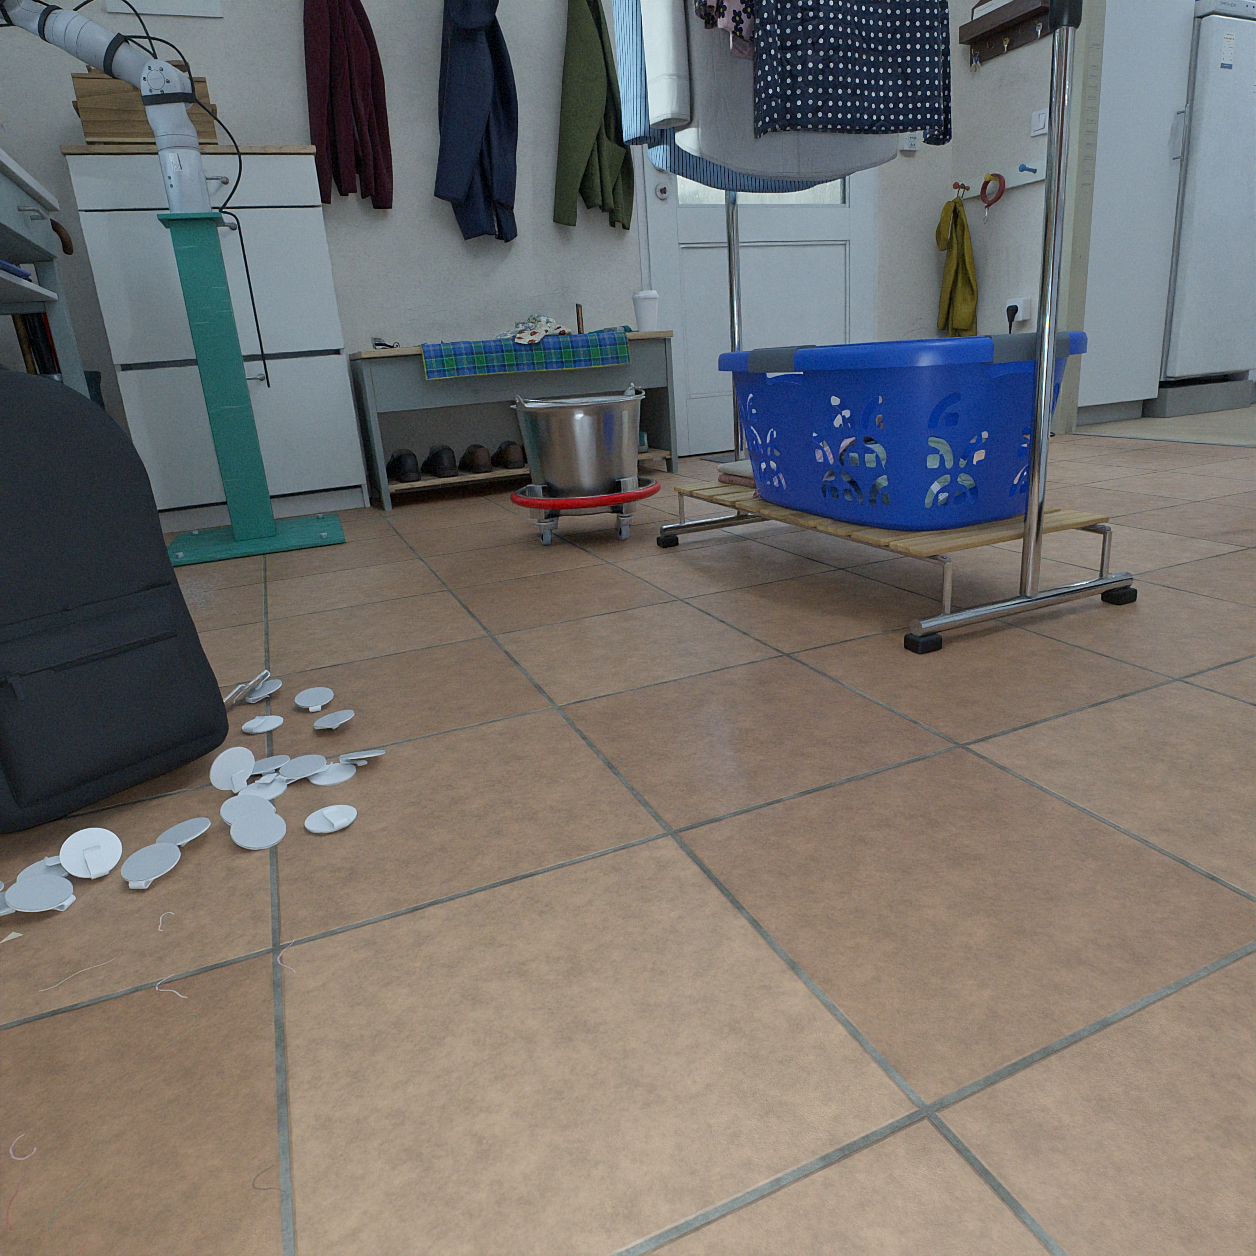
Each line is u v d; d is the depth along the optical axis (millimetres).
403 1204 432
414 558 1920
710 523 1875
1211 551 1514
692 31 1363
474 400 2628
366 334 2791
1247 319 3577
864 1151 443
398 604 1553
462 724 1014
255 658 1310
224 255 2348
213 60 2435
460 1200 432
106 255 2240
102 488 857
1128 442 2925
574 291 3023
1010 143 3214
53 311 2070
